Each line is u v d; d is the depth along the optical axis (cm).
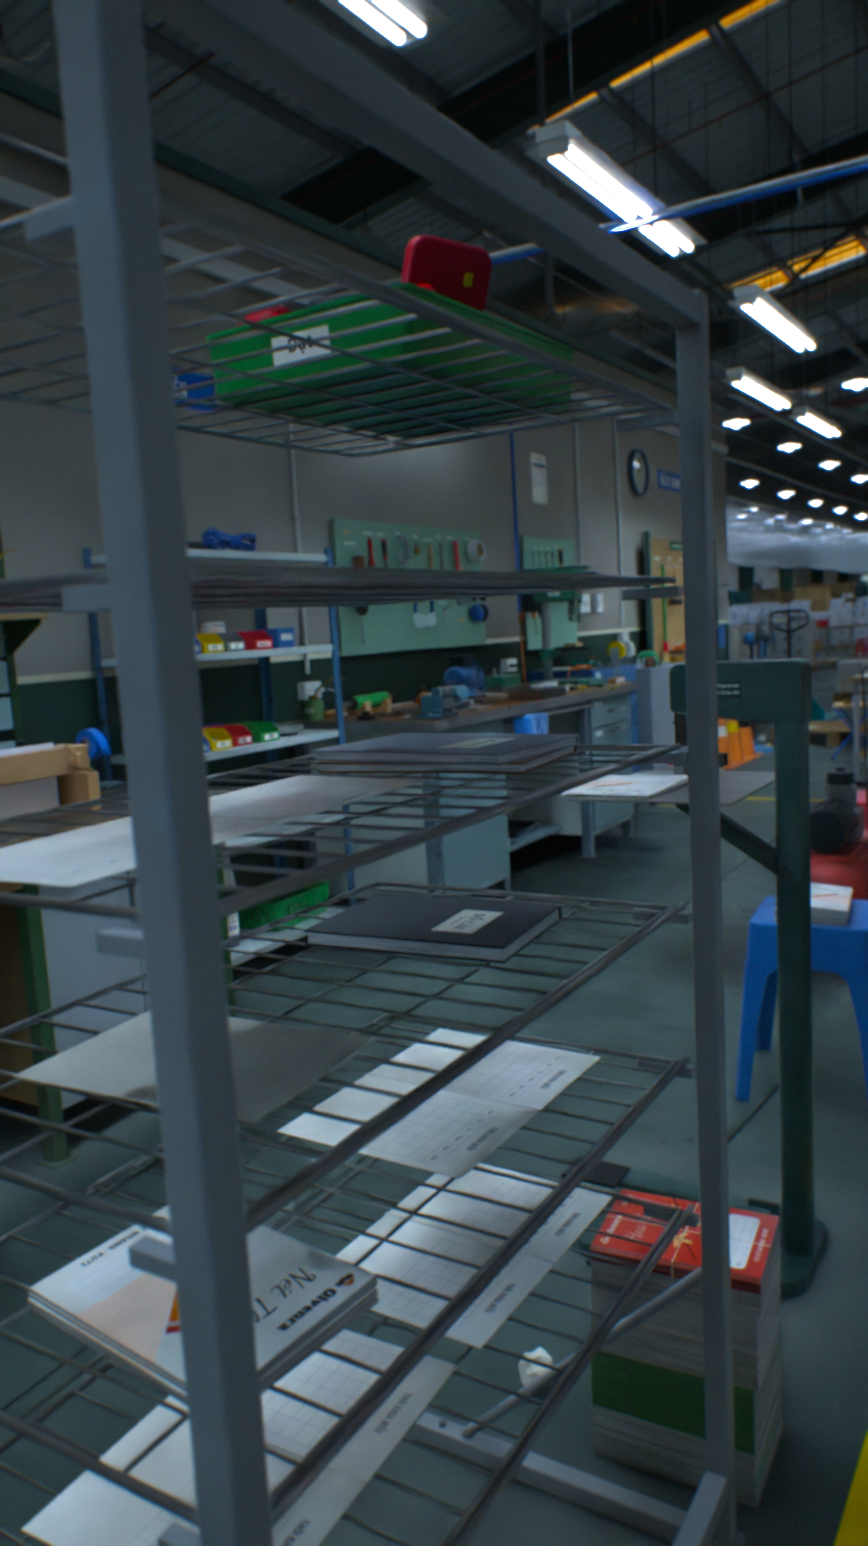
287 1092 83.8
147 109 52.3
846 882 361.0
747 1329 149.8
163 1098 57.9
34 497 360.7
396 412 117.8
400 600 138.6
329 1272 89.8
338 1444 74.3
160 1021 57.2
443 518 581.2
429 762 114.7
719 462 984.9
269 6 59.6
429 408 120.4
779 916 199.4
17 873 75.8
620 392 114.6
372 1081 133.7
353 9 252.5
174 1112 57.6
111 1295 89.3
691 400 124.3
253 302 450.0
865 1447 162.2
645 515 832.0
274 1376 80.5
